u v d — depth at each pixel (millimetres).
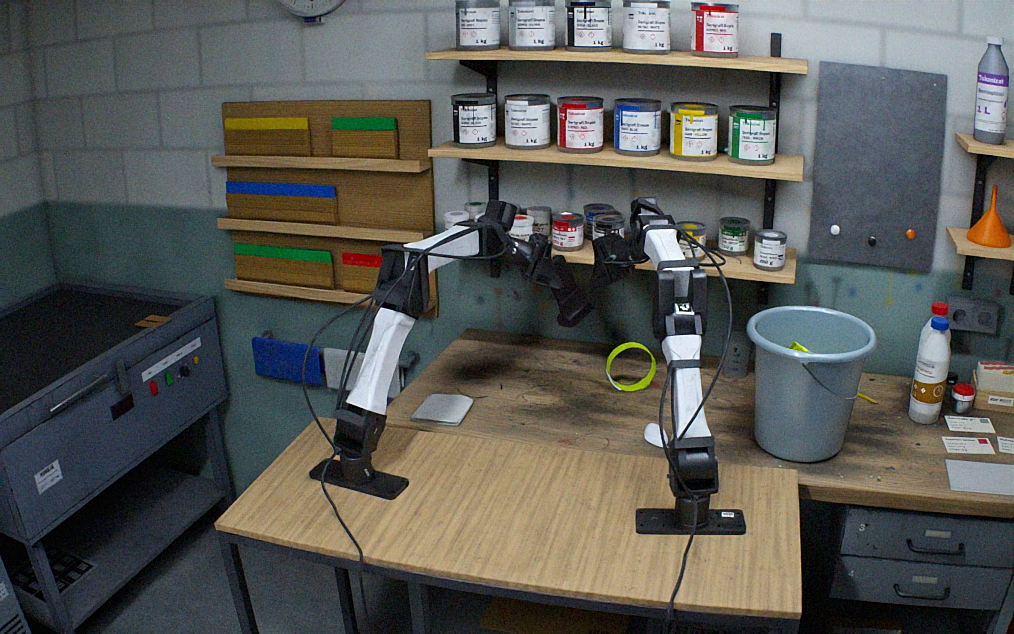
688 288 1571
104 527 2672
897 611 2236
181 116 2620
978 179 1903
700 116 1899
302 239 2596
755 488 1611
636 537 1480
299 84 2442
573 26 1938
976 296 2009
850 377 1677
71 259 3014
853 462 1749
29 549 2043
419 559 1428
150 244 2841
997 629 1683
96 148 2791
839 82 1948
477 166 2350
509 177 2331
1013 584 1635
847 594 1777
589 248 2133
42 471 2030
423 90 2325
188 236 2769
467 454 1765
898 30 1866
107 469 2290
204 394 2736
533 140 2066
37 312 2684
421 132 2351
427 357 2609
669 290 1534
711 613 1300
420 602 2198
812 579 2437
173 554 2874
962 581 1672
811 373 1634
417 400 2081
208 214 2709
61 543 2559
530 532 1503
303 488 1636
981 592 1664
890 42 1883
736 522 1491
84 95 2735
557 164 2275
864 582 1754
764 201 2115
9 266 2833
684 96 2104
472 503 1593
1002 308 1993
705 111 1898
